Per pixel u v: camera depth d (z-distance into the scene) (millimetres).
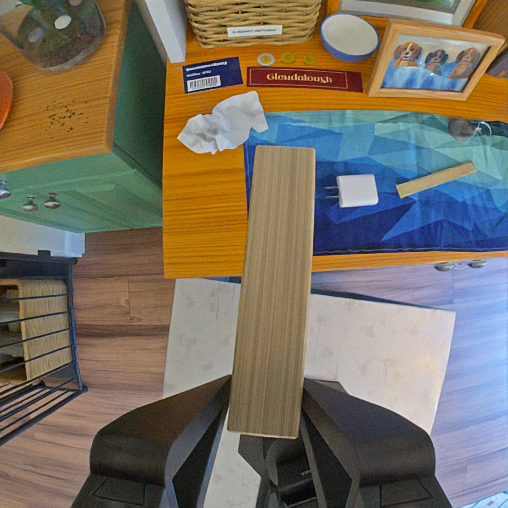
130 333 1120
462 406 1073
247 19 350
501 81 399
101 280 1136
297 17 344
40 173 432
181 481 84
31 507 1064
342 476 85
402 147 390
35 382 1111
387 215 386
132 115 463
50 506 1066
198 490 81
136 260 1138
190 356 466
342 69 402
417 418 451
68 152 345
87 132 344
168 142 399
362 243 384
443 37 288
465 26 375
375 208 387
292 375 110
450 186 387
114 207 721
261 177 135
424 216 385
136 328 1121
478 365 1084
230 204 391
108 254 1142
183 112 401
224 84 402
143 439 62
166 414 79
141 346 1116
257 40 393
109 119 352
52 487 1074
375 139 393
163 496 54
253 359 112
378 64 339
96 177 494
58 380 1111
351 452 61
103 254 1142
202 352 466
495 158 389
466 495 1037
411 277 1116
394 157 391
